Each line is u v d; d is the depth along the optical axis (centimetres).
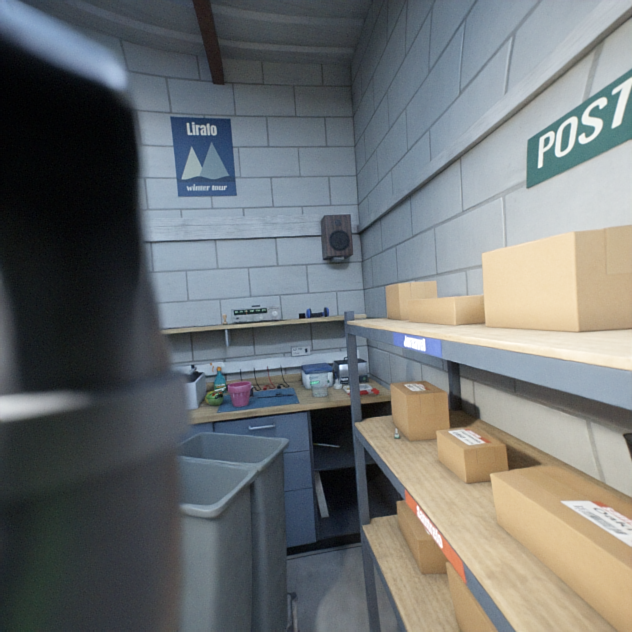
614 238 56.9
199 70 252.9
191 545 110.2
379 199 226.0
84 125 6.1
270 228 257.9
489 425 129.2
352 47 256.9
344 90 268.4
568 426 99.9
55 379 5.8
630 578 57.4
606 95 89.3
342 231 250.1
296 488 200.9
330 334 268.6
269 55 254.4
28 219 5.7
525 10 112.8
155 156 248.7
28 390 5.8
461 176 137.8
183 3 222.5
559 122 97.6
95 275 6.0
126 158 6.3
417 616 106.7
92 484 5.9
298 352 257.2
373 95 225.5
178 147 250.4
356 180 270.2
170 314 251.1
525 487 71.2
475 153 128.7
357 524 213.6
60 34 6.4
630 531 63.5
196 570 109.9
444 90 146.9
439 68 150.6
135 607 6.4
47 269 5.7
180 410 7.0
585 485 73.5
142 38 243.6
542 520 66.1
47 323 5.7
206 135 253.1
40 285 5.7
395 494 215.9
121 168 6.3
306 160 264.5
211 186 253.9
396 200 192.2
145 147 247.7
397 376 217.4
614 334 52.4
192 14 226.8
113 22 237.2
